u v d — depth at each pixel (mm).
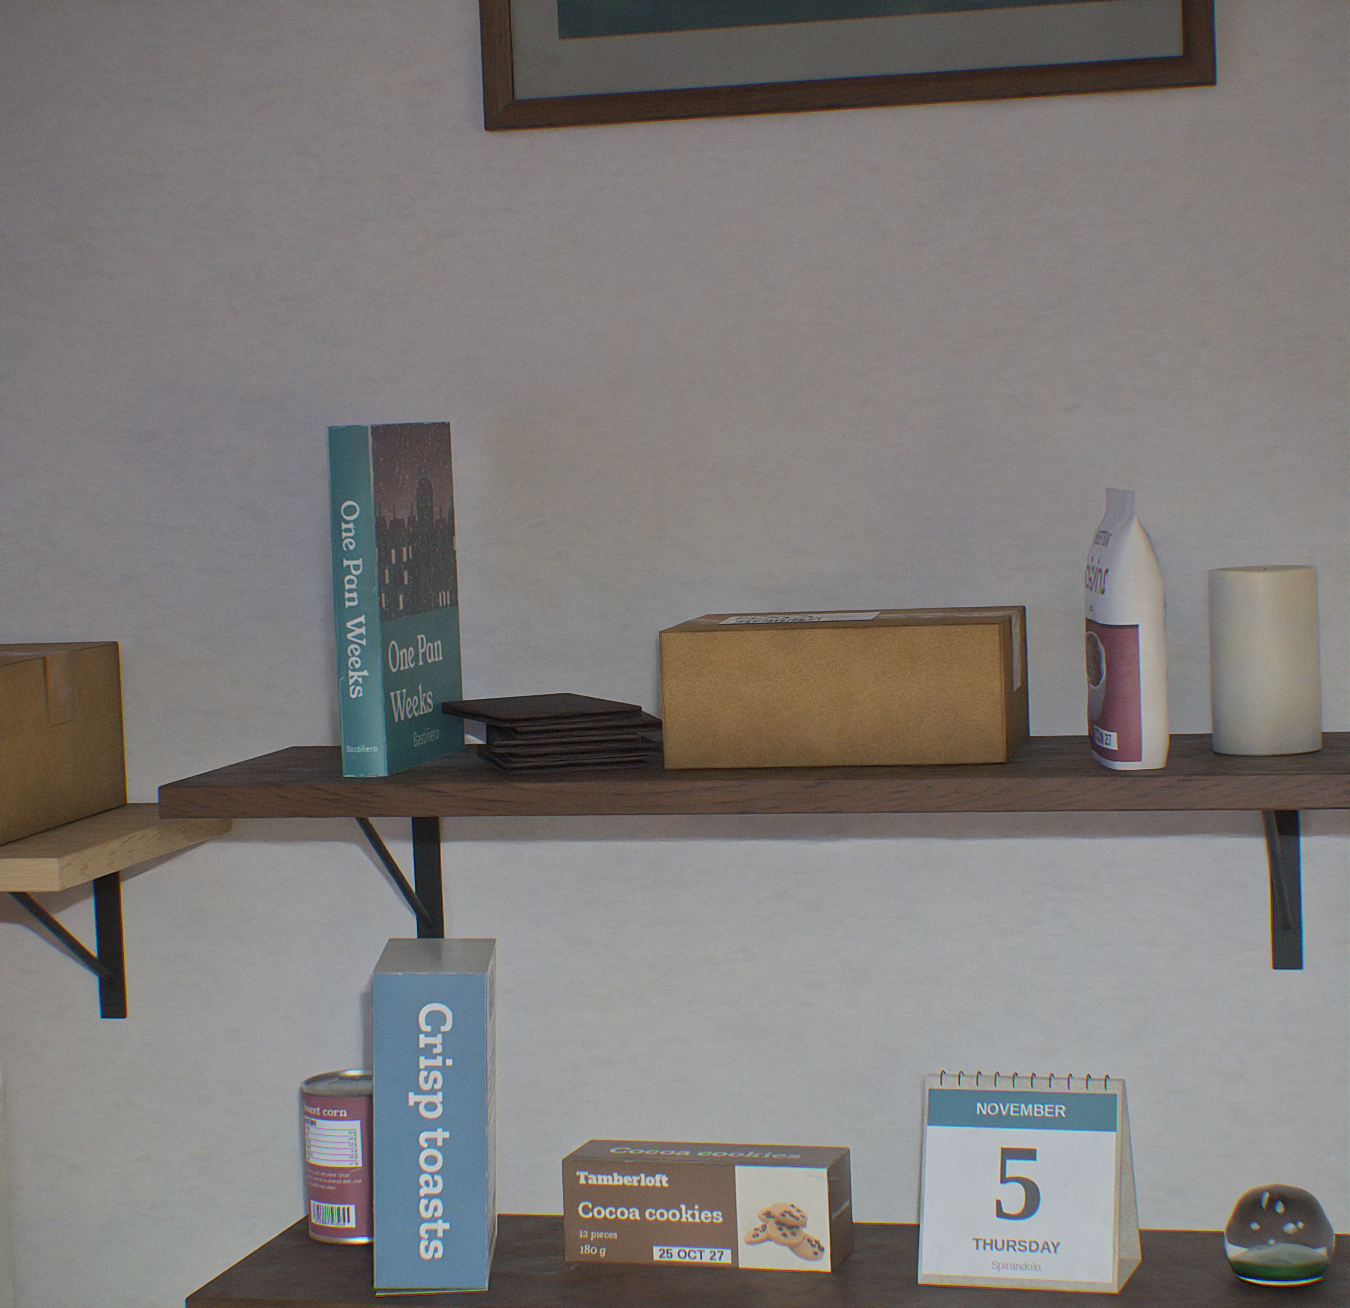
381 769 2130
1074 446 2201
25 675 2212
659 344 2267
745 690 2085
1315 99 2143
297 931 2371
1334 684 2171
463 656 2322
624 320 2272
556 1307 2095
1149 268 2179
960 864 2245
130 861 2203
